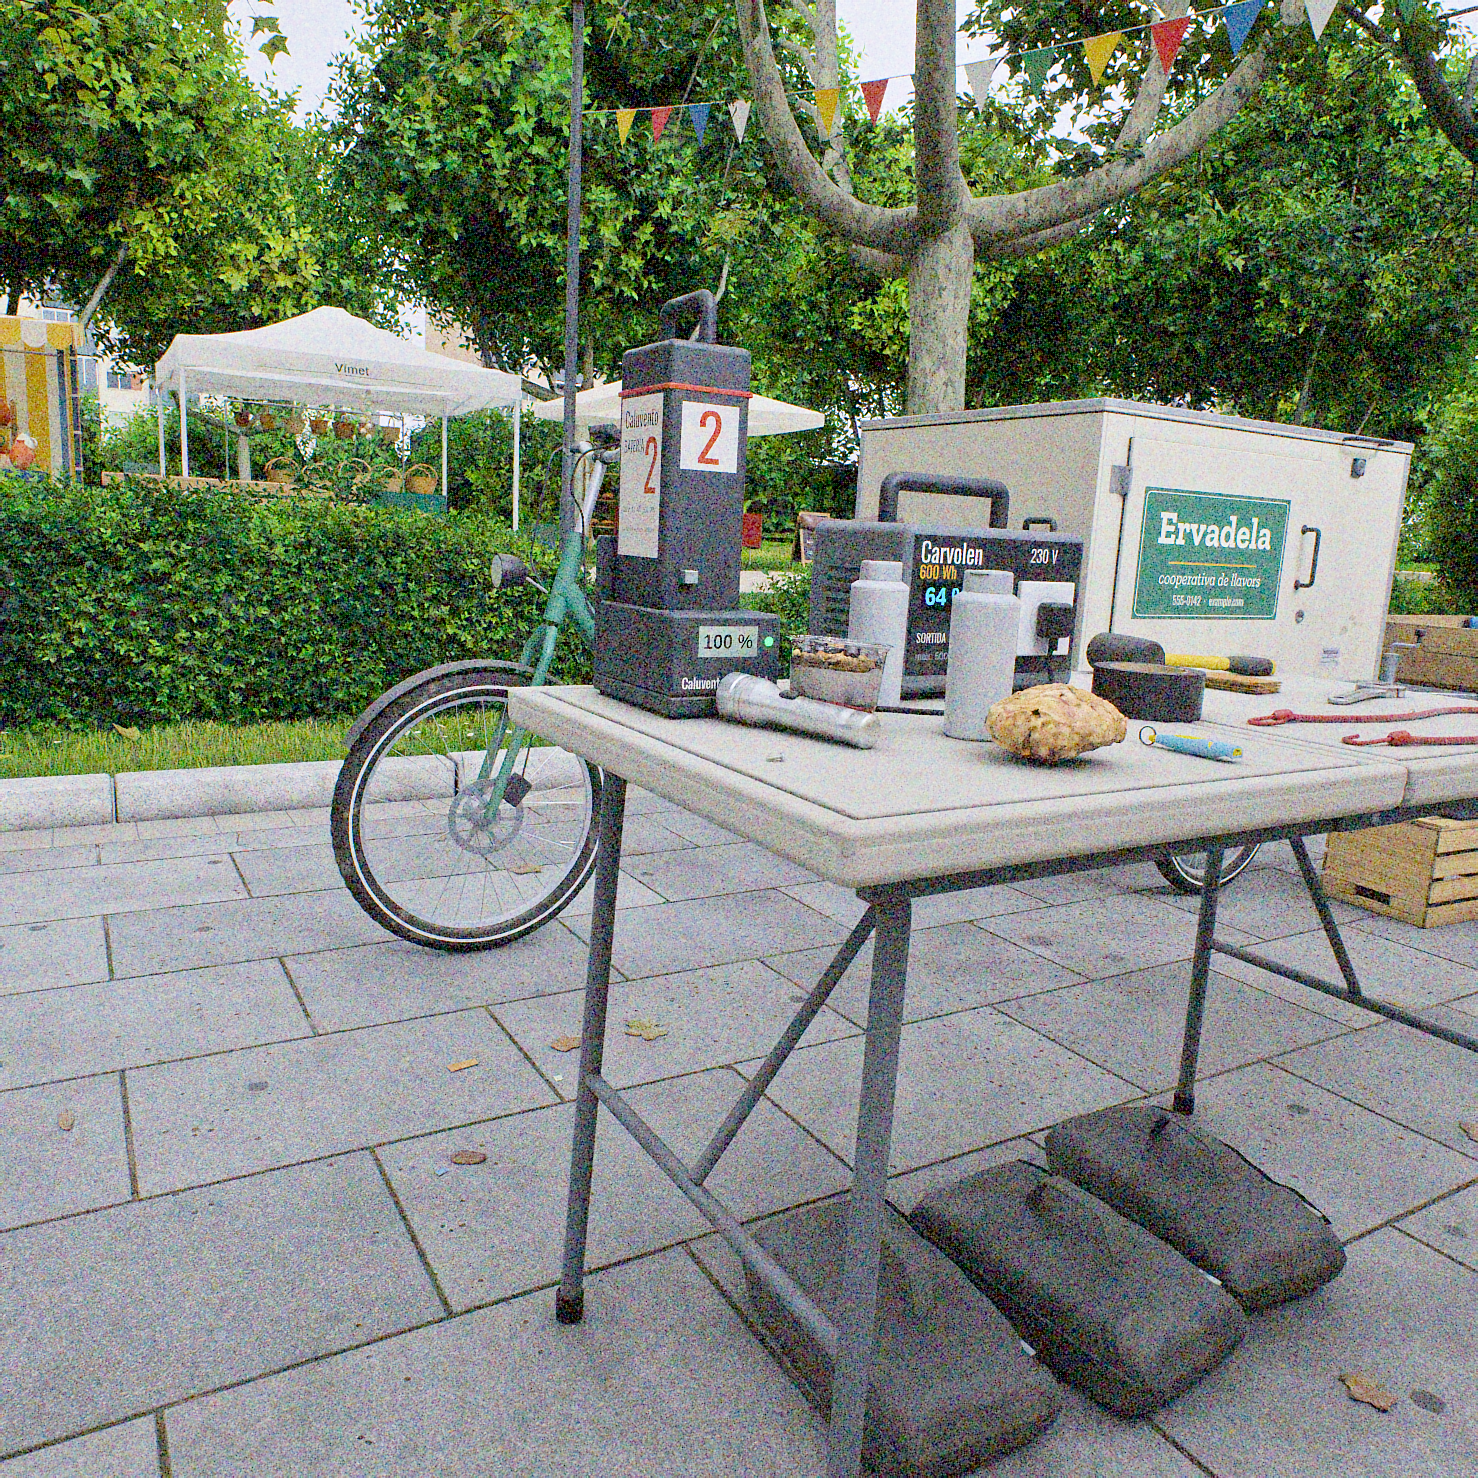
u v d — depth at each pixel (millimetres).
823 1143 1702
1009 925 2718
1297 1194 1441
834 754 904
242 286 33588
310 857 2971
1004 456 2715
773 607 5389
